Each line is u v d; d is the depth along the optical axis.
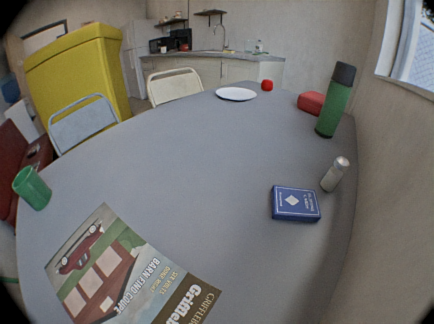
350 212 0.255
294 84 1.473
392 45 0.352
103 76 0.819
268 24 1.234
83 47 0.612
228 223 0.249
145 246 0.202
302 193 0.275
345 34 0.838
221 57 1.242
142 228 0.229
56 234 0.176
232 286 0.171
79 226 0.201
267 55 1.212
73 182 0.283
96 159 0.353
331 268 0.177
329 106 0.406
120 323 0.103
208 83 1.527
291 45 1.241
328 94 0.397
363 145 0.462
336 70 0.340
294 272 0.182
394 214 0.146
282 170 0.349
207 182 0.316
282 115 0.583
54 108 0.746
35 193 0.170
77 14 1.122
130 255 0.186
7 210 0.304
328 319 0.127
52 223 0.190
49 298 0.080
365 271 0.139
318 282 0.164
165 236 0.224
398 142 0.207
